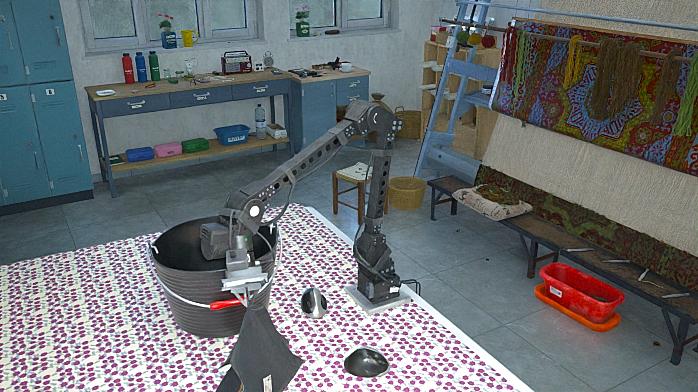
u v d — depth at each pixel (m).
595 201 3.454
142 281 1.846
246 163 5.398
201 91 4.748
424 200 4.610
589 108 3.415
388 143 1.599
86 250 2.034
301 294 1.775
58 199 4.537
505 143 4.056
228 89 4.856
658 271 3.114
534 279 3.528
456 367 1.468
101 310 1.702
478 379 1.427
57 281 1.848
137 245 2.066
